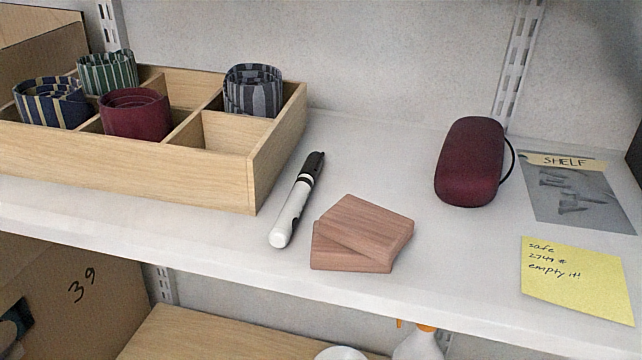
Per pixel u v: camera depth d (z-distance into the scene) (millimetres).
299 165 499
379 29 570
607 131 564
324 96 636
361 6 562
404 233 354
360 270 363
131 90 463
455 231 413
